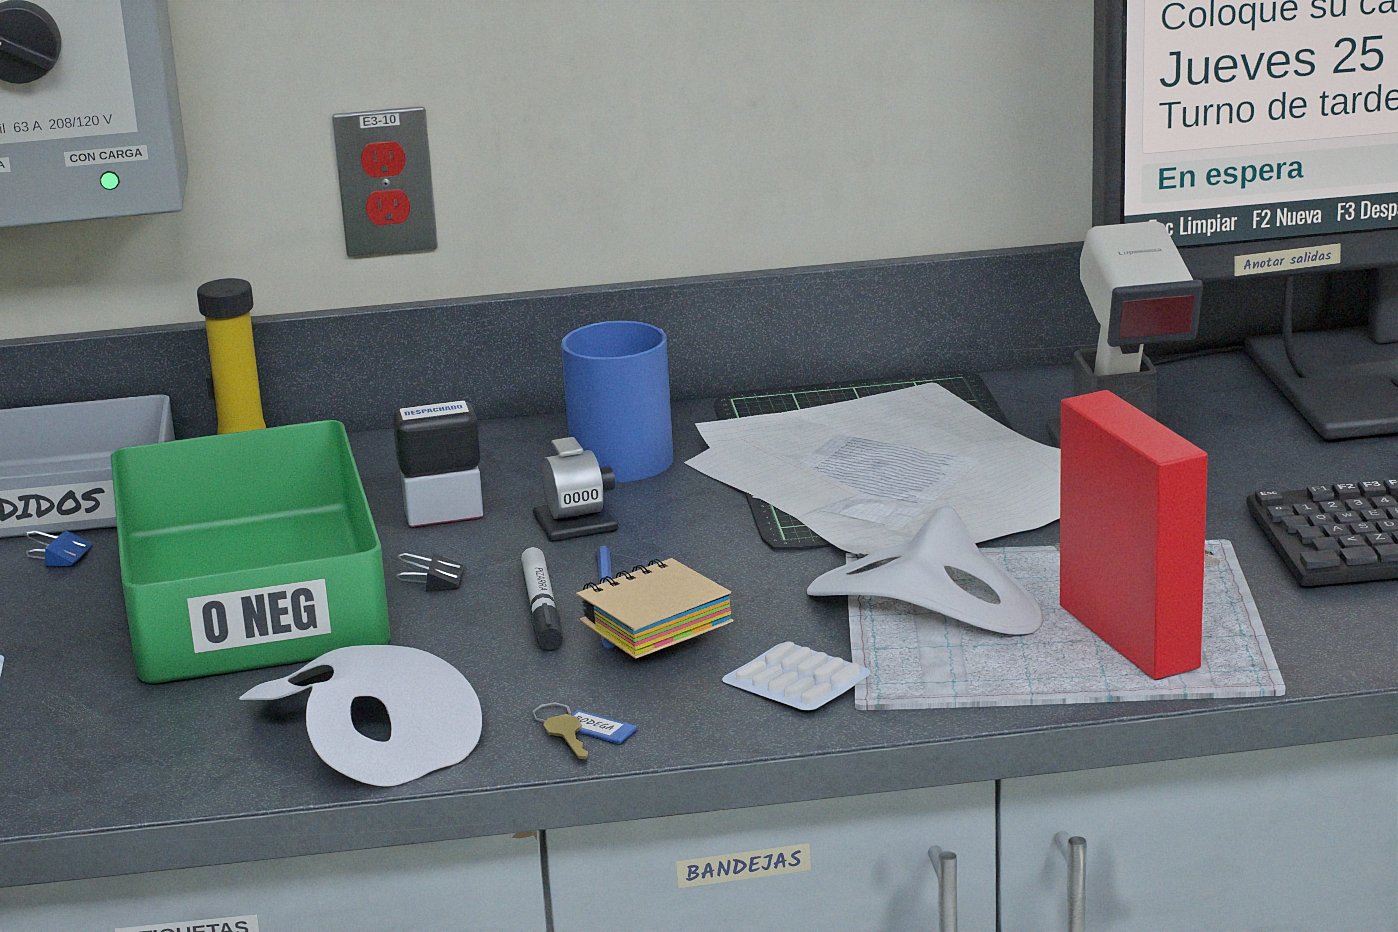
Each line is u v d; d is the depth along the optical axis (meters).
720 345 2.156
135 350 2.094
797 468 2.022
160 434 2.027
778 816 1.680
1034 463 1.990
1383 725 1.684
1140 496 1.657
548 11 2.048
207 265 2.093
